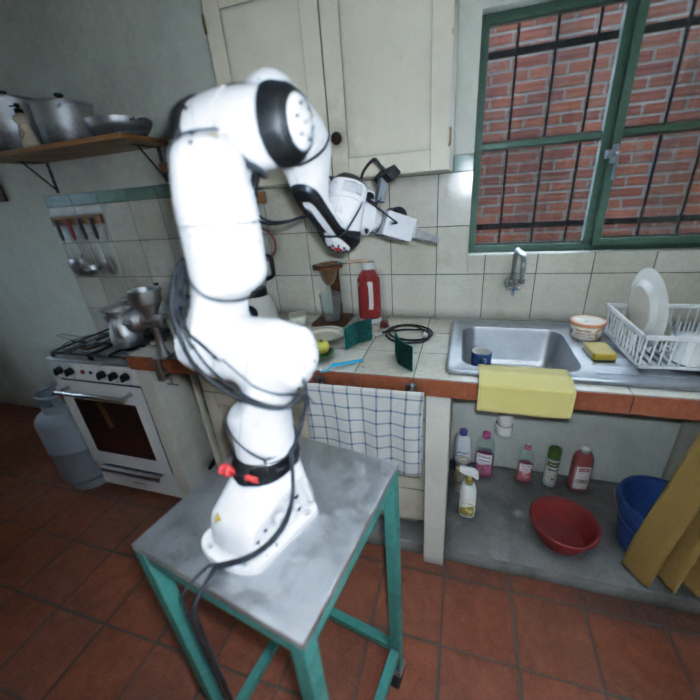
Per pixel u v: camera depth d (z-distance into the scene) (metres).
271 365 0.492
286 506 0.629
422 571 1.461
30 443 2.487
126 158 1.759
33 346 2.613
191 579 0.571
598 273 1.378
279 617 0.509
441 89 1.039
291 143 0.470
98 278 2.135
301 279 1.752
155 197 1.794
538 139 1.309
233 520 0.586
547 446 1.758
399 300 1.653
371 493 0.706
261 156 0.487
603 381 1.008
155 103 1.603
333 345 1.417
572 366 1.191
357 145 1.171
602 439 1.662
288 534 0.623
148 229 1.887
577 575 1.335
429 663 1.177
